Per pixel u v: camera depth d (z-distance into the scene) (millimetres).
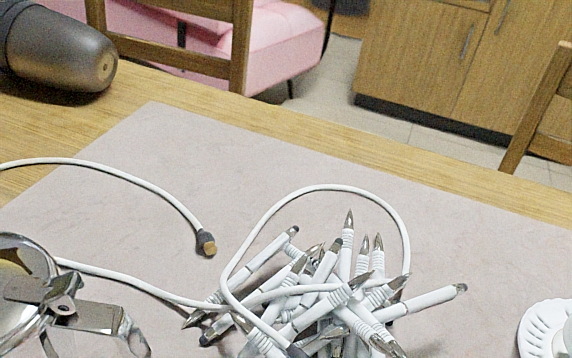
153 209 505
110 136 602
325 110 2320
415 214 555
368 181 596
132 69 757
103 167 542
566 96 973
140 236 472
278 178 577
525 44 1927
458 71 2072
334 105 2374
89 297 408
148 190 529
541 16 1856
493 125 2141
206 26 1723
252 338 346
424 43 2060
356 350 369
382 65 2174
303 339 392
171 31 1874
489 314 449
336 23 3359
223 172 572
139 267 441
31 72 634
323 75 2639
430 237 526
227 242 481
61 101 654
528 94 2022
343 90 2522
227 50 1746
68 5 2221
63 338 296
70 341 312
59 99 658
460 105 2146
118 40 1168
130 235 472
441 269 489
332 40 3086
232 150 612
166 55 1156
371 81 2232
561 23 1845
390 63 2157
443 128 2304
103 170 543
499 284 482
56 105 645
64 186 516
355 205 554
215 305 388
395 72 2170
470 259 506
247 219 512
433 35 2031
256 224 507
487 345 421
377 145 669
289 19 1957
